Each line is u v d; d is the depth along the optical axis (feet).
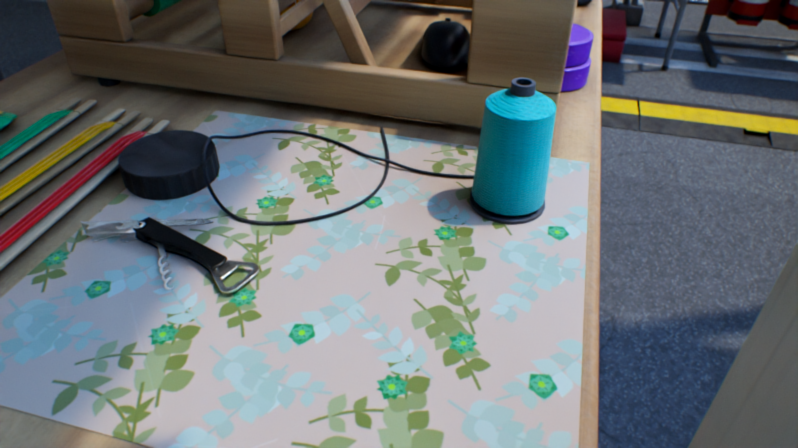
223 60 2.082
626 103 7.597
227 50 2.054
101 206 1.657
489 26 1.770
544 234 1.571
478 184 1.606
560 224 1.606
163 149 1.746
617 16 9.266
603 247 5.424
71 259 1.474
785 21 8.841
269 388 1.172
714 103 7.822
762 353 0.781
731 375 0.873
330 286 1.405
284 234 1.561
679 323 4.681
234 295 1.378
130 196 1.693
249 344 1.262
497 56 1.817
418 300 1.371
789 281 0.739
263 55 2.028
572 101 2.212
